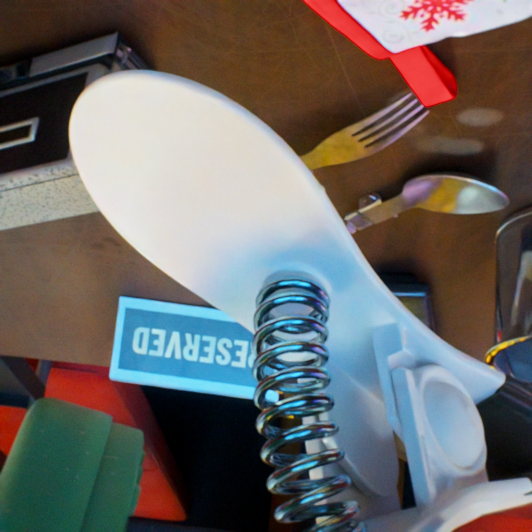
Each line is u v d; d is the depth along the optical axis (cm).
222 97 9.0
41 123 37.1
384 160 44.2
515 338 43.0
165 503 280.9
